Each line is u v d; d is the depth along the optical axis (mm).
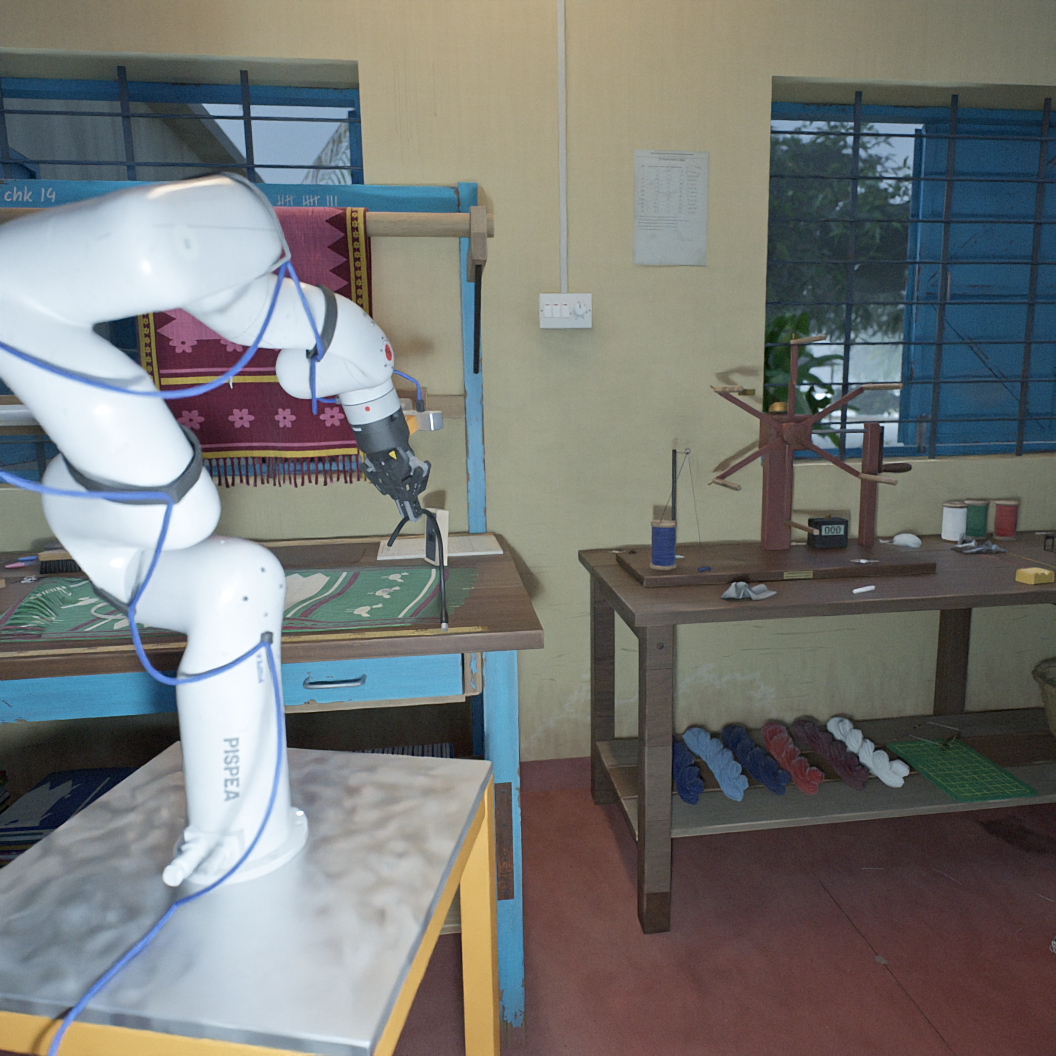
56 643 1151
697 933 1599
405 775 862
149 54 1789
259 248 621
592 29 1893
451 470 2016
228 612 645
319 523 1994
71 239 511
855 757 1837
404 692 1213
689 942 1573
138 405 561
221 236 572
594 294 1993
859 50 1983
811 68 1974
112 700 1162
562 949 1560
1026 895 1699
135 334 3930
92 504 597
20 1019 555
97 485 569
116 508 586
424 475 1020
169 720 2024
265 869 685
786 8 1944
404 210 1859
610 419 2049
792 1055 1300
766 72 1962
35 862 711
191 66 1856
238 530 1971
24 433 1834
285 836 723
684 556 1843
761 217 2017
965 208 2319
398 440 1000
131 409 557
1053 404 2449
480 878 879
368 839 738
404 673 1208
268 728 693
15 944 603
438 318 1953
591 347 2013
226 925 620
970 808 1730
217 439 1628
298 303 766
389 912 632
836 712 2271
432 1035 1356
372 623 1221
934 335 2369
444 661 1213
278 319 751
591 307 1964
